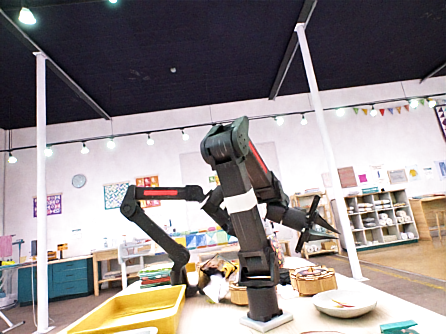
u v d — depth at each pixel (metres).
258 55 5.041
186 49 4.578
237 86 6.063
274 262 0.529
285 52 5.072
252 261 0.537
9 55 4.119
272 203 0.724
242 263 0.542
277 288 0.747
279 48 4.925
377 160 6.572
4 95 5.110
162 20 3.884
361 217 6.250
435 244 5.240
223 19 4.036
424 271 3.474
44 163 3.759
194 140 6.565
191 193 0.959
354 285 0.667
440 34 5.232
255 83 6.048
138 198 0.949
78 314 3.912
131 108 6.351
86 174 6.328
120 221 6.125
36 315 4.245
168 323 0.503
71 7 3.457
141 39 4.194
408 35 5.112
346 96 6.907
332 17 4.333
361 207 6.010
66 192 6.230
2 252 5.449
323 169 6.493
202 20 3.995
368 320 0.456
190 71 5.227
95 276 5.169
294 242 6.122
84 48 4.205
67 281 5.213
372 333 0.408
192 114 6.703
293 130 6.681
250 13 3.997
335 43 5.024
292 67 5.620
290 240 6.129
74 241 6.011
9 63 4.289
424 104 6.914
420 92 6.982
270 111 6.771
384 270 3.827
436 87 7.023
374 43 5.206
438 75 7.027
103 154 6.438
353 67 5.986
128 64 4.745
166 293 0.767
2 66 4.332
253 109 6.771
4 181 6.248
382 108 6.862
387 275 3.545
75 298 5.189
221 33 4.322
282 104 6.818
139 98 5.952
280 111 6.777
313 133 6.677
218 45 4.598
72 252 5.961
